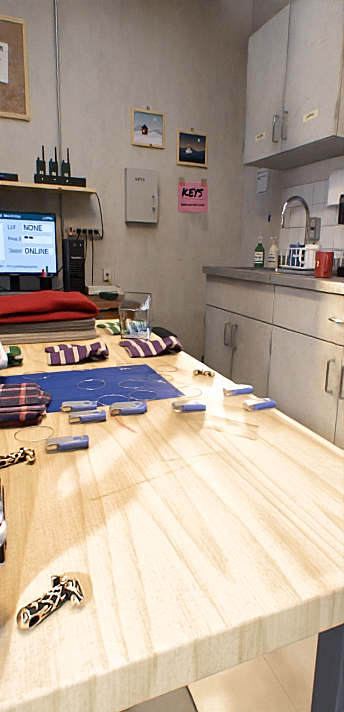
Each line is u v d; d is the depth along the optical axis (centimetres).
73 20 272.5
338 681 38.7
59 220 291.7
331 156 242.8
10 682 23.9
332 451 52.9
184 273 334.4
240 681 121.3
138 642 26.5
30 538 35.6
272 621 29.3
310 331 186.3
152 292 327.2
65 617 28.1
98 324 129.7
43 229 264.7
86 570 32.3
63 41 272.6
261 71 251.7
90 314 110.3
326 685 40.3
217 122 321.9
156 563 33.2
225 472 47.1
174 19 296.1
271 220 306.8
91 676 24.5
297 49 220.6
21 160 276.0
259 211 320.7
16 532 36.3
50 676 24.3
